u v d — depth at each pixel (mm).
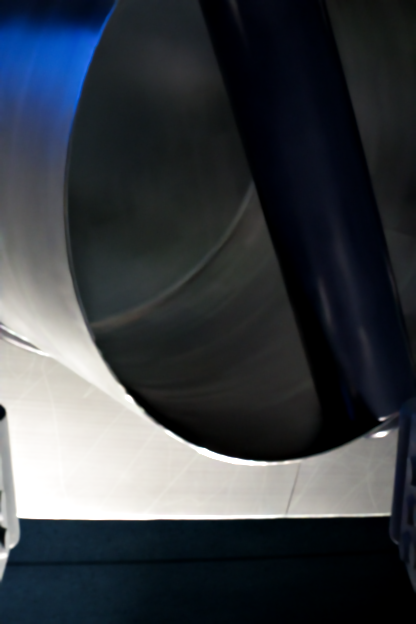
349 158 198
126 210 275
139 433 302
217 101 283
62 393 284
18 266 190
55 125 169
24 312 202
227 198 293
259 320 267
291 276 211
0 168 185
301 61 186
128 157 272
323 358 218
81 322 177
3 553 103
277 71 186
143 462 305
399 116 258
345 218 201
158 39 267
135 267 282
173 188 282
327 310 211
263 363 252
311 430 224
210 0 183
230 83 192
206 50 276
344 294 208
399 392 222
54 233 173
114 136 268
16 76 181
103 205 271
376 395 220
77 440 290
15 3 189
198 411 229
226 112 285
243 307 274
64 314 182
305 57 186
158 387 240
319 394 227
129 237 278
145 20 264
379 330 214
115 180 271
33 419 280
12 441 278
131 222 277
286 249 207
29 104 176
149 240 282
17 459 281
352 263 205
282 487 339
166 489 312
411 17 241
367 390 219
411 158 257
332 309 210
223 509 327
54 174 169
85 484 295
